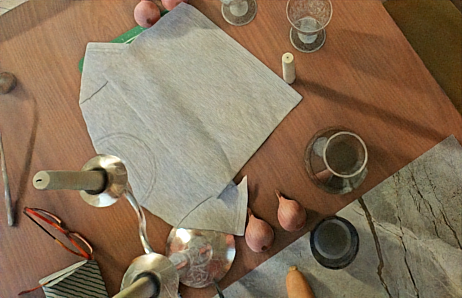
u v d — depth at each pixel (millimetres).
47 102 995
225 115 983
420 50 1318
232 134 973
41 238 928
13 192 949
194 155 952
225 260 905
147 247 672
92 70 1007
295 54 1022
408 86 1005
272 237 900
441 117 988
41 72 1011
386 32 1035
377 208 942
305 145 974
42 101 996
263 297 901
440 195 949
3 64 1015
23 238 928
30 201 945
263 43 1028
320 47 1026
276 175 958
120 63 1006
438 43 1320
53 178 521
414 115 989
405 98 998
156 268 618
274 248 924
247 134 973
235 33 1034
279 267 915
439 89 1003
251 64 1014
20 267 915
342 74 1011
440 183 955
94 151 970
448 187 953
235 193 947
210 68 1008
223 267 903
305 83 1006
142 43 1021
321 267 915
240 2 1052
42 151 970
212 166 945
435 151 970
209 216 927
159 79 996
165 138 960
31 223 935
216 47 1021
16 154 968
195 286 900
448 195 949
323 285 907
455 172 960
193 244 863
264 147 972
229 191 948
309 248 923
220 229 917
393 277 911
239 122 980
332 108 993
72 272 878
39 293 903
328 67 1015
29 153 969
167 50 1018
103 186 656
